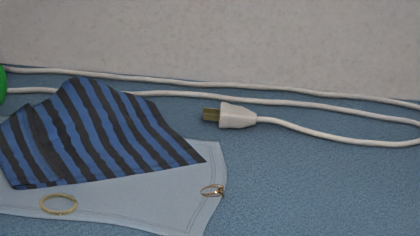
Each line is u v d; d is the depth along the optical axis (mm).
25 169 792
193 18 1046
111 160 826
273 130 916
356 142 902
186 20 1047
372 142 903
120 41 1058
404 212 800
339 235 758
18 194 764
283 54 1064
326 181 836
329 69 1072
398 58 1065
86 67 1071
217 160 848
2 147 814
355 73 1074
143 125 889
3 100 863
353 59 1066
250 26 1050
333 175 847
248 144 884
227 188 808
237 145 881
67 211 743
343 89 1082
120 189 787
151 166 824
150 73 1074
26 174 785
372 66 1070
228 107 908
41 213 742
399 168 871
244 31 1052
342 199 810
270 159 862
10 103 912
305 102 967
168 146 860
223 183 813
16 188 769
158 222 748
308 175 842
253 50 1062
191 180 812
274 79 1077
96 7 1040
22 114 855
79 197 769
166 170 823
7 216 736
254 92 990
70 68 1072
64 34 1054
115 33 1053
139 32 1053
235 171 836
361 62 1068
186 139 879
